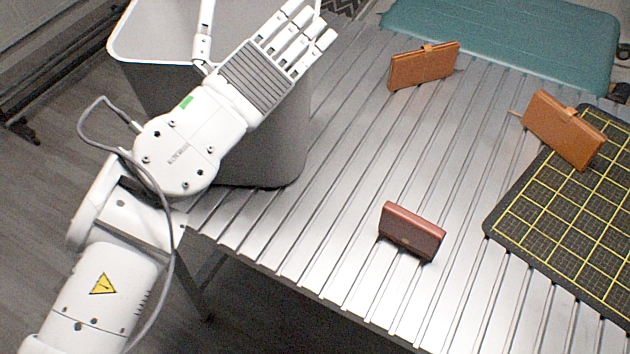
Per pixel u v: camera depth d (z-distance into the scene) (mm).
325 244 774
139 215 419
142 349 1438
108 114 2088
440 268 732
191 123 433
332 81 1009
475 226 779
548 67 1172
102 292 392
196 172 428
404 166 860
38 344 370
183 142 427
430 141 914
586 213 789
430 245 693
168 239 425
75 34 2476
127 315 403
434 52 936
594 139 781
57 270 1609
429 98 973
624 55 1310
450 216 791
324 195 822
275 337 1459
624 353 656
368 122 931
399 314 698
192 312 1512
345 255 761
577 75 1152
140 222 417
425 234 681
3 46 2143
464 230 788
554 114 836
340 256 749
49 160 1923
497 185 831
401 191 825
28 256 1643
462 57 1057
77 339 375
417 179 841
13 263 1626
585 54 1201
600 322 685
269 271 746
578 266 727
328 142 899
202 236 788
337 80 1011
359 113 964
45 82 2091
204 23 506
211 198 820
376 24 2262
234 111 460
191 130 432
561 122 829
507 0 1365
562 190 820
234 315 1505
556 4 1352
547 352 648
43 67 2306
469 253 747
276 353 1428
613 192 816
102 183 409
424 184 834
